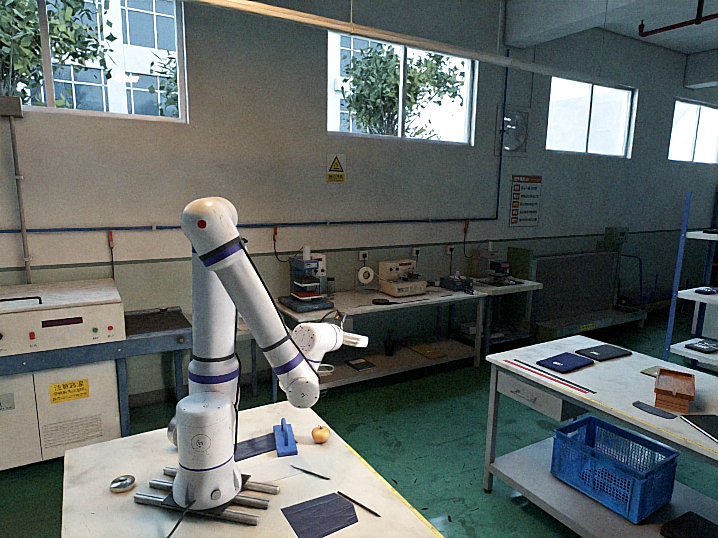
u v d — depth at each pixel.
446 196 5.138
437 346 4.839
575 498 2.490
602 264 6.110
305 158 4.243
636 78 6.502
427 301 4.285
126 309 3.694
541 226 6.002
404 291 4.425
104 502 1.415
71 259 3.451
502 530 2.530
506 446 3.357
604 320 5.613
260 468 1.596
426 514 2.643
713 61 6.757
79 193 3.410
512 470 2.728
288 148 4.148
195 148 3.760
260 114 3.977
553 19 4.644
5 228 3.225
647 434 1.977
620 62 6.272
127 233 3.611
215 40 3.706
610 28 5.962
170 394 3.967
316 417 1.957
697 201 7.878
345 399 4.050
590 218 6.487
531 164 5.728
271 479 1.538
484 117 5.230
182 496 1.356
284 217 4.233
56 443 2.860
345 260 4.625
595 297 6.147
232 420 1.421
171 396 3.974
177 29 3.621
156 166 3.638
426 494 2.815
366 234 4.699
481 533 2.505
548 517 2.637
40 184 3.285
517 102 5.446
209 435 1.339
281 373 1.408
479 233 5.476
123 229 3.560
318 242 4.444
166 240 3.761
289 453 1.670
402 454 3.232
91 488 1.478
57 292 3.009
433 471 3.045
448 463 3.136
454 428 3.595
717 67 6.721
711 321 5.656
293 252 4.332
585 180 6.299
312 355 1.553
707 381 2.404
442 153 5.016
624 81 6.380
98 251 3.531
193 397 1.420
